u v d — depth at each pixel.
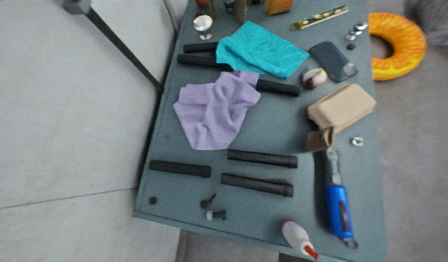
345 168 0.432
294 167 0.423
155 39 0.594
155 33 0.590
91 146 0.392
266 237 0.418
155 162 0.483
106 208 0.461
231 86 0.501
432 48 1.456
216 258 1.284
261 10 0.607
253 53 0.558
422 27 1.452
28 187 0.283
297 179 0.442
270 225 0.424
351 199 0.412
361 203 0.407
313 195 0.427
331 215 0.386
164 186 0.491
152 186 0.496
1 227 0.256
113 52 0.422
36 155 0.289
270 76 0.532
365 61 0.499
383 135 1.334
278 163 0.430
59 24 0.299
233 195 0.456
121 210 0.524
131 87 0.502
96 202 0.426
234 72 0.533
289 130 0.479
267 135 0.485
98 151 0.413
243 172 0.468
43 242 0.316
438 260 1.092
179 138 0.523
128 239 0.578
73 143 0.350
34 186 0.291
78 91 0.347
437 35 1.381
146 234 0.697
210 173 0.474
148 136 0.624
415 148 1.277
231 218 0.441
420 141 1.284
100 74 0.393
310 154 0.454
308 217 0.416
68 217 0.358
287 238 0.368
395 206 1.201
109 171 0.456
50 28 0.287
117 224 0.513
